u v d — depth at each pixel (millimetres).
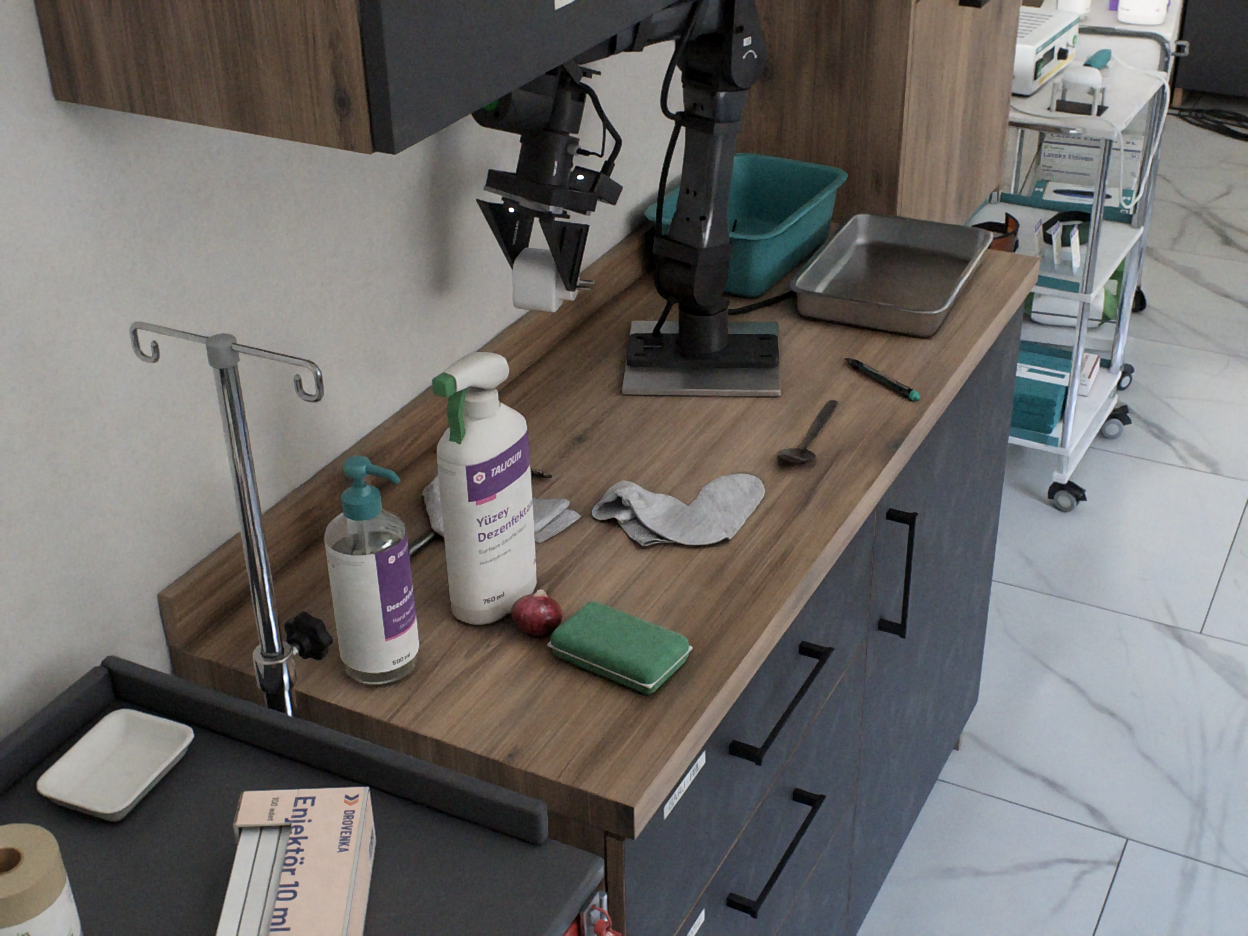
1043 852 2505
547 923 1147
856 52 2292
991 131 2768
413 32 1105
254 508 1232
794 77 2355
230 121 1173
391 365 1755
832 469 1773
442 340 1838
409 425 1782
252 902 1108
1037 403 3301
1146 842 2520
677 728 1400
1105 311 3778
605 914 1183
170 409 1449
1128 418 3591
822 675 1779
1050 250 3283
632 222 2211
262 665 1299
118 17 1177
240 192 1469
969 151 2668
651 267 2257
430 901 1168
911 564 1885
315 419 1651
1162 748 2709
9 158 1223
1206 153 5182
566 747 1381
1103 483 3447
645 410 1898
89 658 1427
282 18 1106
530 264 1704
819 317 2091
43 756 1305
